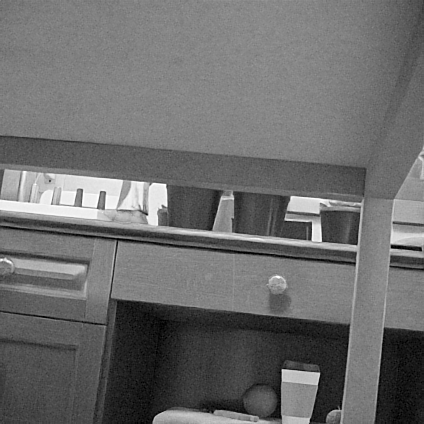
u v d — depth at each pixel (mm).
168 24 745
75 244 1434
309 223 1598
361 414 1093
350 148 1074
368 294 1124
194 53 809
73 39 807
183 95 942
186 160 1185
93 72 898
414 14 660
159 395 1854
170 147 1179
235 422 1321
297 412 1351
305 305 1376
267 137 1071
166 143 1159
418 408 1444
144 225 1419
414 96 729
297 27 718
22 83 963
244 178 1172
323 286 1379
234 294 1391
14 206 1485
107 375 1405
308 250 1380
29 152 1210
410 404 1549
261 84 875
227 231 1704
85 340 1399
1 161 1211
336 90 864
